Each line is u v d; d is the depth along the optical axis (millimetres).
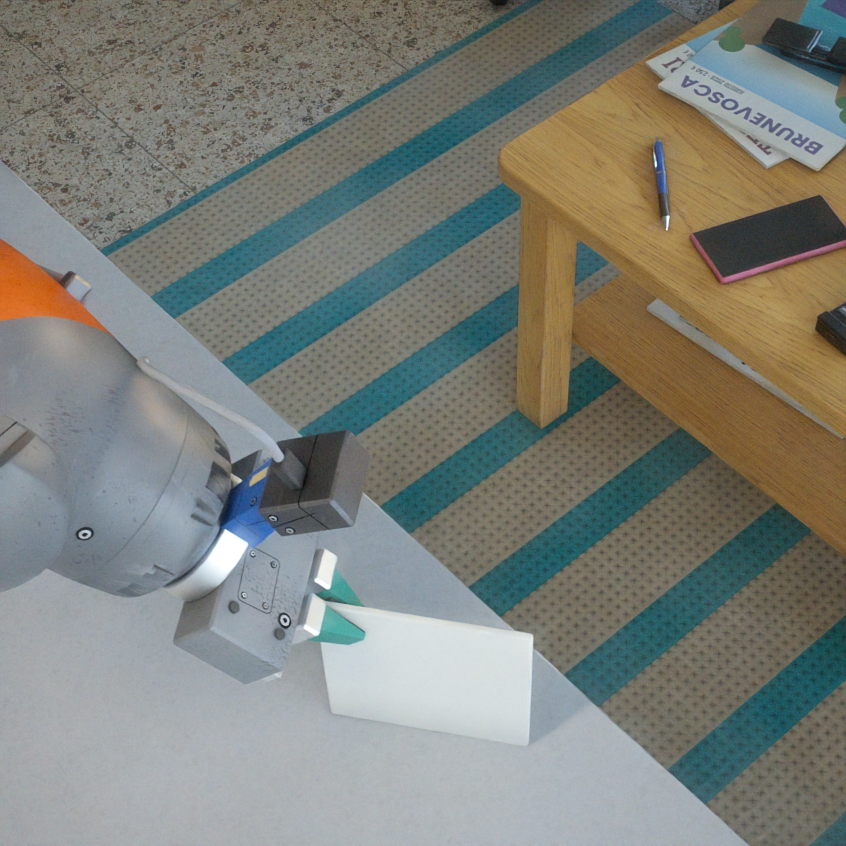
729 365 1983
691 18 2630
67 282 793
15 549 722
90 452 748
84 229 2376
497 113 2498
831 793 1798
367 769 951
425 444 2111
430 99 2522
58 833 932
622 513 2036
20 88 2573
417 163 2435
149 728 972
